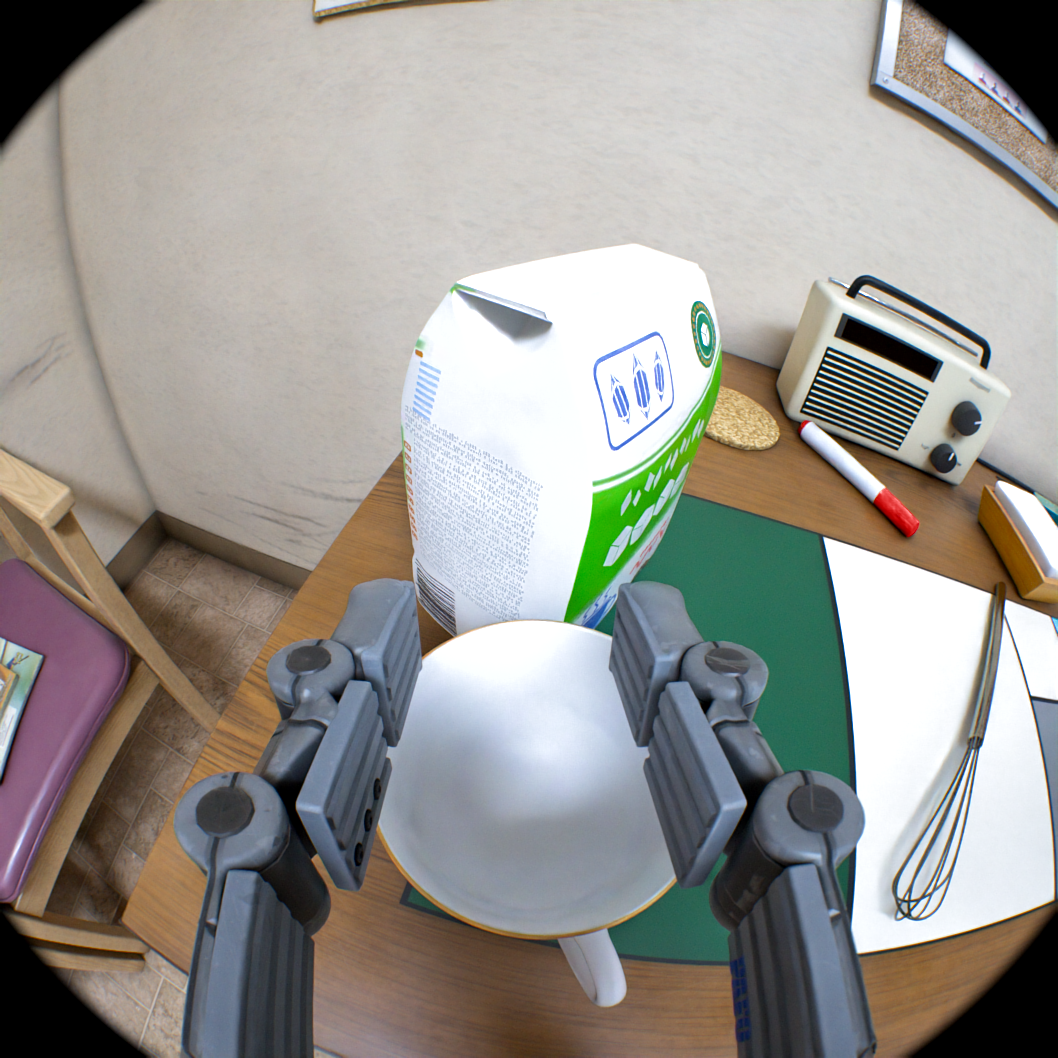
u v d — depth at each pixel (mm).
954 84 186
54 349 625
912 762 178
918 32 164
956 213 291
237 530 1010
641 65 309
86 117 360
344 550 243
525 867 141
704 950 124
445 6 289
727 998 109
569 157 397
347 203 474
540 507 132
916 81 208
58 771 341
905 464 387
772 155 337
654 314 132
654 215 419
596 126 367
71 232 535
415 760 142
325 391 679
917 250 340
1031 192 220
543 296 108
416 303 553
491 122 384
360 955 116
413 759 140
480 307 118
